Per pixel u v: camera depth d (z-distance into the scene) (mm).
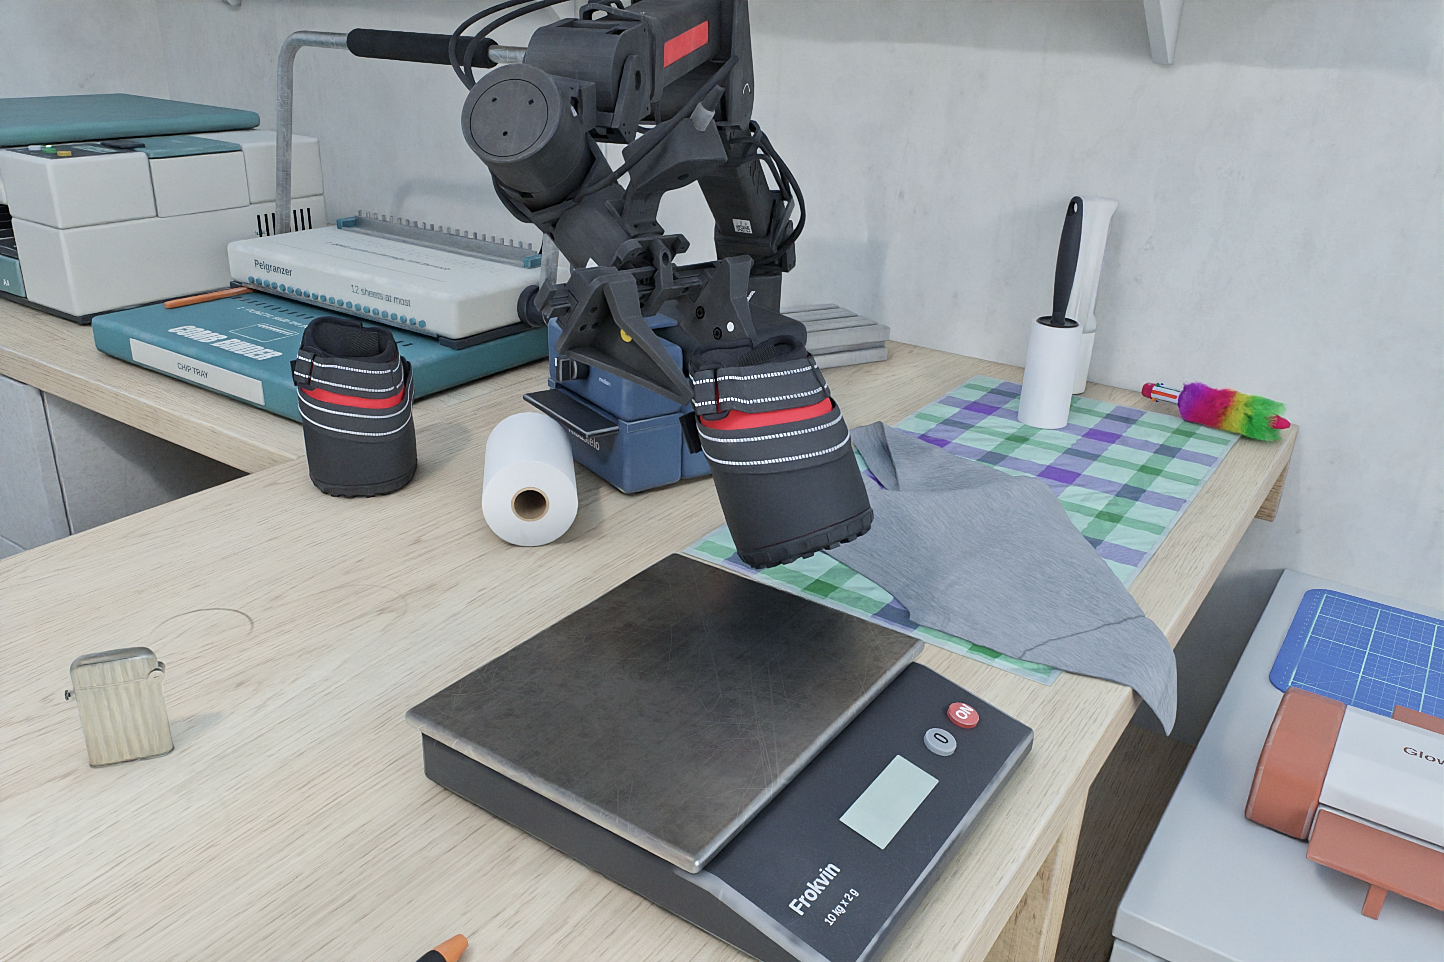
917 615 768
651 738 555
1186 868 785
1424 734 828
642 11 826
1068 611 778
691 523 896
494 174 695
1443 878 734
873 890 500
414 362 1110
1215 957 719
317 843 547
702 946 497
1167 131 1159
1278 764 804
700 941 500
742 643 640
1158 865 787
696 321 745
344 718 641
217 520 868
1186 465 1048
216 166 1410
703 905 490
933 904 526
